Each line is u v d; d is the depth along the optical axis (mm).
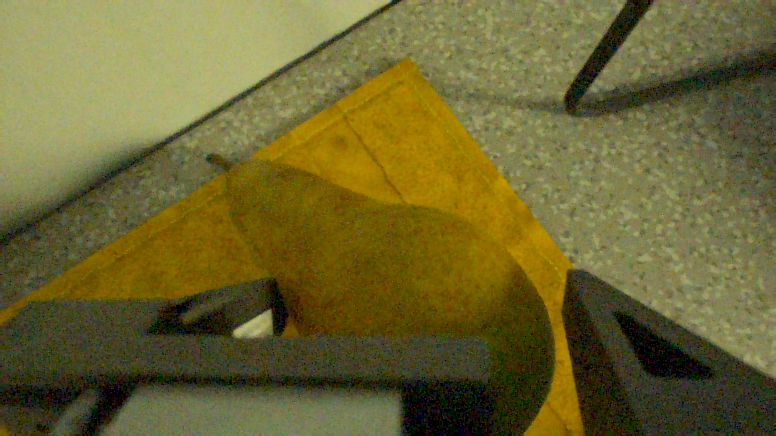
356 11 202
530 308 103
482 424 56
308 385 56
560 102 189
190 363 59
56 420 70
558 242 175
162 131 195
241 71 191
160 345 63
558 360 160
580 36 196
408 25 203
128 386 61
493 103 191
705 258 170
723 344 162
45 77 139
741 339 162
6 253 186
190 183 189
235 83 196
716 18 195
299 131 188
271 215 130
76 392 70
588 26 197
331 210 122
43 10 121
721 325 164
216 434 52
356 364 55
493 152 185
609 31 126
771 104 184
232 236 178
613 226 175
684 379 73
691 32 194
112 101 163
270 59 196
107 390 64
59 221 188
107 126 173
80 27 132
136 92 166
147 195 189
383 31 203
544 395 102
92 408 61
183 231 180
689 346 79
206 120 206
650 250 172
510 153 185
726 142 181
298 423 51
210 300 100
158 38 151
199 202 183
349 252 109
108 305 73
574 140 185
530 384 97
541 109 189
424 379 52
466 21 201
